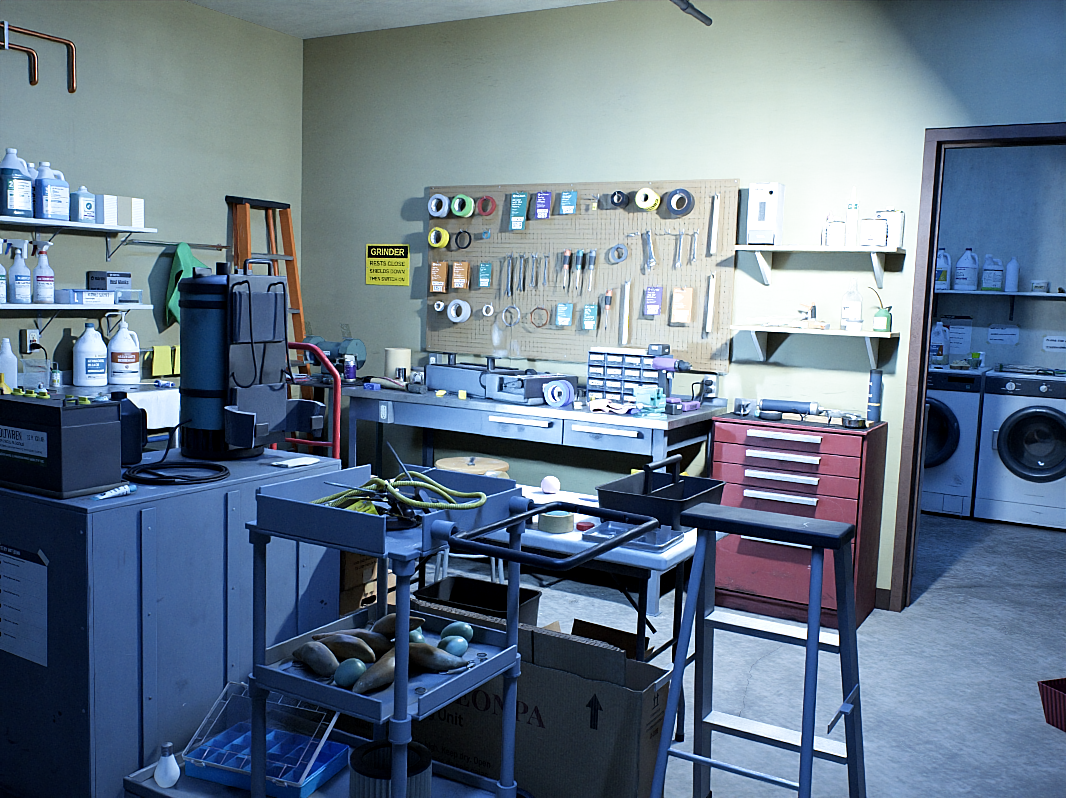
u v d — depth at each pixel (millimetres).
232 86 5779
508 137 5545
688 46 4989
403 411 5138
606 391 4986
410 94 5852
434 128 5786
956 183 7360
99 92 5048
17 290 4557
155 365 5373
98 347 4917
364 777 2225
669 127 5071
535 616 3497
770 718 3460
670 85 5052
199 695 2731
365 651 2267
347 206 6151
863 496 4296
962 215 7356
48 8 4778
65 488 2479
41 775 2554
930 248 4542
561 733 2565
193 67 5532
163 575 2591
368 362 6161
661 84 5075
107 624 2457
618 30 5170
